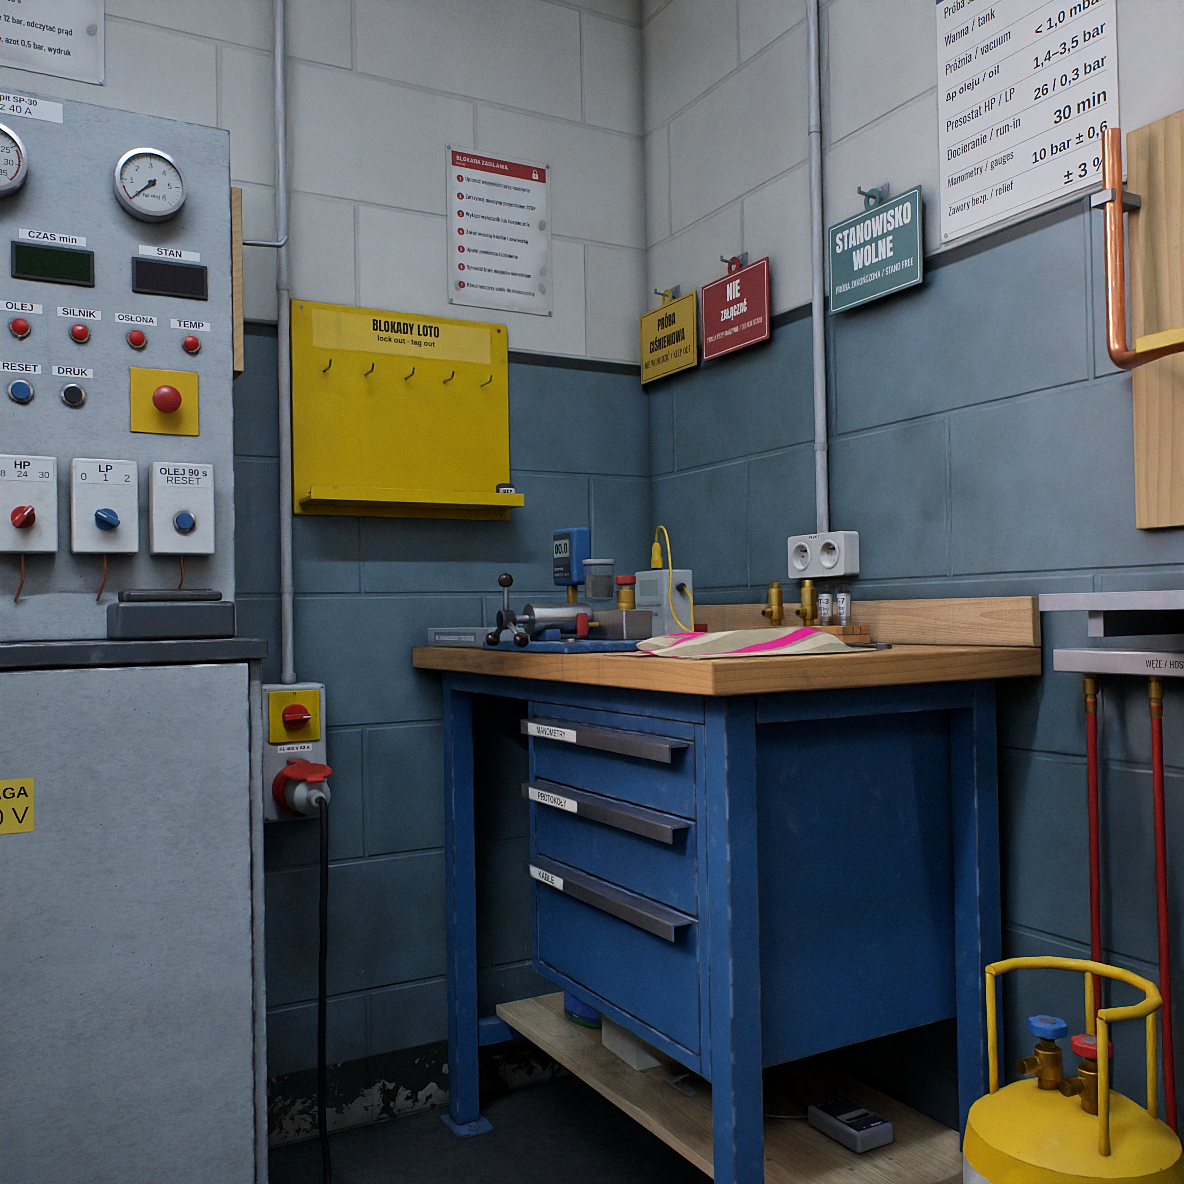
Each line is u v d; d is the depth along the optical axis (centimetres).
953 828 153.6
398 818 212.0
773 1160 151.5
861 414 183.2
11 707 143.4
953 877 154.2
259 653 158.9
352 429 208.5
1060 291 149.3
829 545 187.2
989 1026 127.3
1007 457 157.2
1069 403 148.2
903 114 174.3
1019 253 155.1
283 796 188.6
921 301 171.3
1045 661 151.9
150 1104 150.5
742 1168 129.9
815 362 189.7
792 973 140.1
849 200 185.3
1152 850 138.2
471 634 192.9
